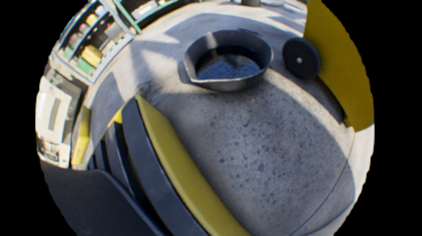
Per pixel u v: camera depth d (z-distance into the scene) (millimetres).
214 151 313
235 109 334
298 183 211
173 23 764
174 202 138
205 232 112
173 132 323
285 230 161
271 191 233
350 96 98
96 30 620
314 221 119
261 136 289
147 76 523
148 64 568
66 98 553
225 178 282
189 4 1086
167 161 168
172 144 245
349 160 123
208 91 380
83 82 1113
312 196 173
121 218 91
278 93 309
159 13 1176
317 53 150
